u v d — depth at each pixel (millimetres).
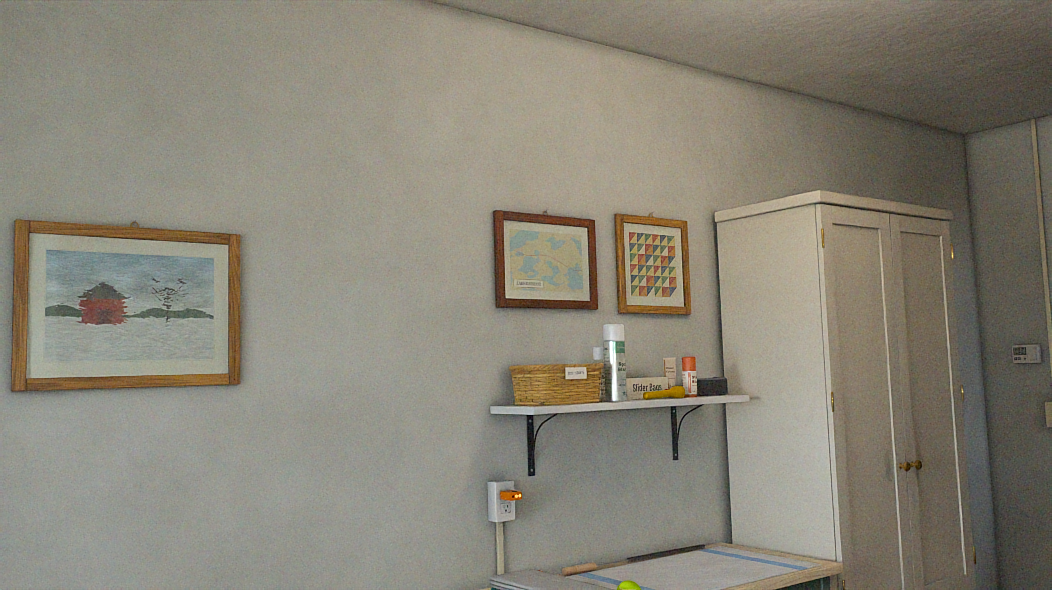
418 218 2647
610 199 3101
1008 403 4348
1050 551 4178
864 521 3002
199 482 2215
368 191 2558
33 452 2013
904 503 3133
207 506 2222
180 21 2290
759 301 3192
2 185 2024
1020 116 4240
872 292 3149
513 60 2907
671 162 3295
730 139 3499
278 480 2331
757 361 3192
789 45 3207
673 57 3293
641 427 3090
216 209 2300
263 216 2371
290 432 2361
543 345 2875
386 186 2594
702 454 3253
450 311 2682
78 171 2118
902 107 4029
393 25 2656
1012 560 4313
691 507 3196
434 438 2612
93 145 2143
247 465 2288
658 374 3160
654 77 3282
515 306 2802
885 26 3056
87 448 2077
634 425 3072
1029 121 4310
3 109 2039
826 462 2953
